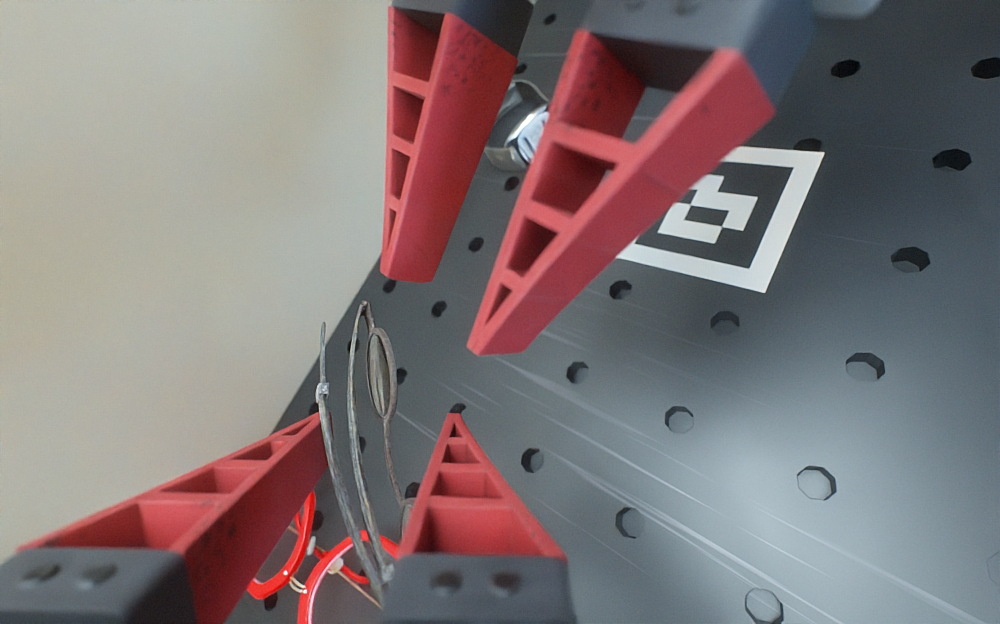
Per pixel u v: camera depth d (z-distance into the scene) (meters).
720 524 0.179
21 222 0.194
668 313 0.222
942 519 0.151
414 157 0.107
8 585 0.067
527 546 0.082
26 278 0.200
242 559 0.091
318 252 0.303
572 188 0.090
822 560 0.161
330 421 0.136
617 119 0.088
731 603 0.168
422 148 0.106
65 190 0.201
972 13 0.211
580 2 0.350
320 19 0.257
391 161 0.115
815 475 0.181
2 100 0.179
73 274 0.212
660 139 0.066
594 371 0.228
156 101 0.214
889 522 0.157
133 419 0.252
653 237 0.242
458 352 0.273
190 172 0.234
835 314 0.189
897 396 0.169
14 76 0.179
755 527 0.174
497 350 0.098
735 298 0.210
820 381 0.182
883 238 0.192
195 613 0.078
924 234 0.185
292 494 0.112
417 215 0.115
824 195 0.210
